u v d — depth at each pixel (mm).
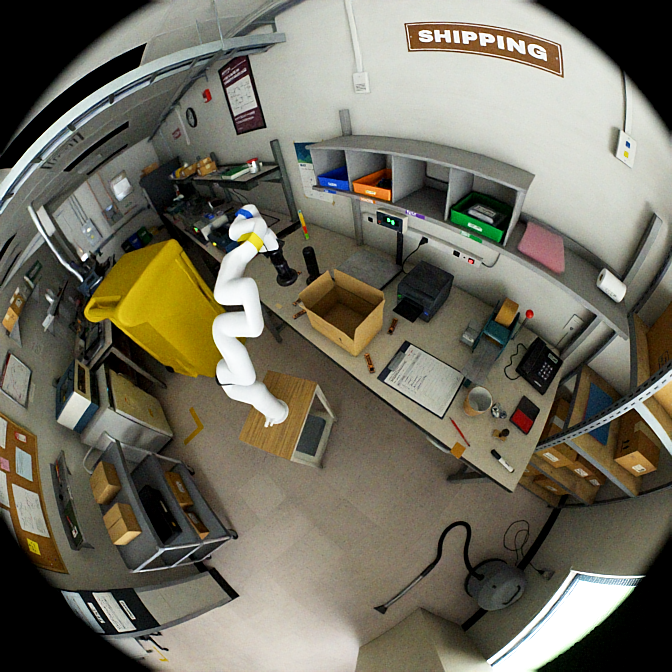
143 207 4377
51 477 439
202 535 1123
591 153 294
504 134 510
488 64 308
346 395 1899
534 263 560
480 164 547
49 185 839
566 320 799
